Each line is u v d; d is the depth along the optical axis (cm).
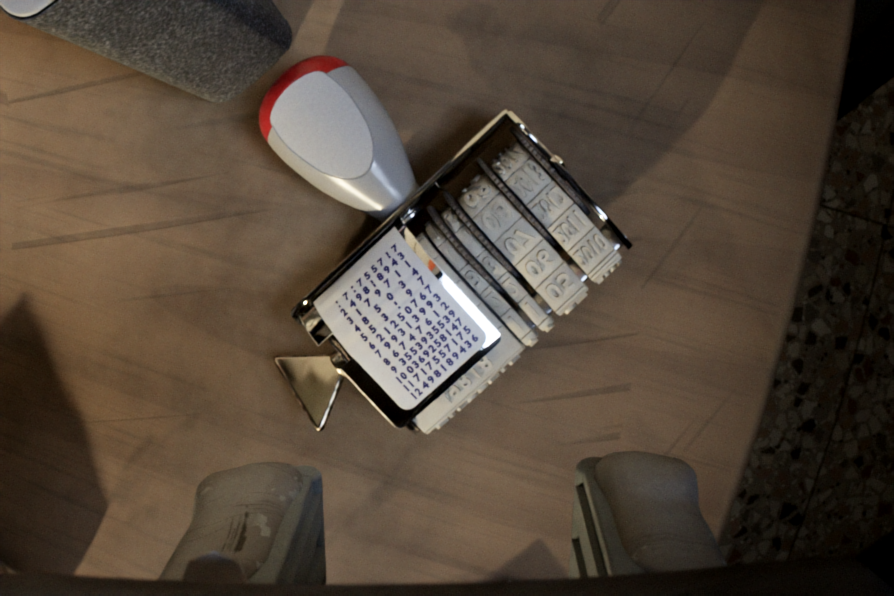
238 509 10.9
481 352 21.8
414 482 24.1
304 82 23.2
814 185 21.1
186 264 26.4
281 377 25.4
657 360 22.2
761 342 21.3
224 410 25.8
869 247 84.0
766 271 21.4
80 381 27.3
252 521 10.7
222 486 11.5
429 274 21.9
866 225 84.2
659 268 22.3
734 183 21.8
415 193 22.6
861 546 82.0
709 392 21.7
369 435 24.5
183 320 26.4
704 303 21.9
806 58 21.2
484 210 21.8
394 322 22.1
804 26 21.3
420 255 22.0
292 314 23.4
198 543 10.5
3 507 27.9
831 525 83.5
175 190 26.6
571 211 21.3
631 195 22.6
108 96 27.5
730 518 87.4
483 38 24.1
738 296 21.6
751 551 86.3
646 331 22.3
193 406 26.1
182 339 26.3
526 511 23.1
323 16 25.5
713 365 21.7
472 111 24.1
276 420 25.4
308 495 11.4
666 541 9.1
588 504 10.6
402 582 24.0
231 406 25.8
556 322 23.1
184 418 26.2
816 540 83.9
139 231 26.9
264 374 25.5
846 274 84.8
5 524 27.9
